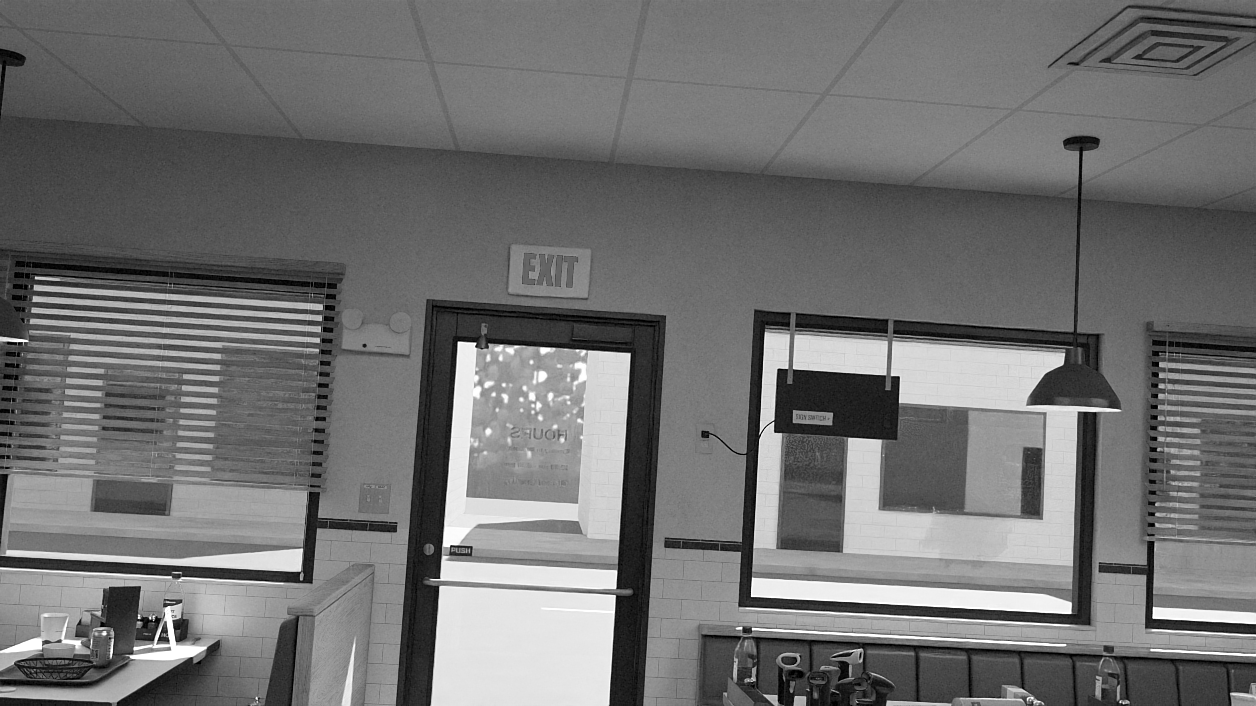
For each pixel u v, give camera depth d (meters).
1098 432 4.646
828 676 3.441
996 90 3.401
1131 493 4.604
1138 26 2.808
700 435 4.500
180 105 4.118
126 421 4.346
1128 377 4.639
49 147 4.420
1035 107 3.538
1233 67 3.091
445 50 3.349
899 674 4.363
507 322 4.560
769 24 2.989
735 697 3.705
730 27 3.027
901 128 3.849
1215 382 4.641
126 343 4.359
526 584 4.430
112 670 3.591
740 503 4.496
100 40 3.452
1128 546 4.587
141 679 3.572
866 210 4.618
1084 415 4.663
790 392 4.545
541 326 4.568
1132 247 4.681
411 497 4.415
